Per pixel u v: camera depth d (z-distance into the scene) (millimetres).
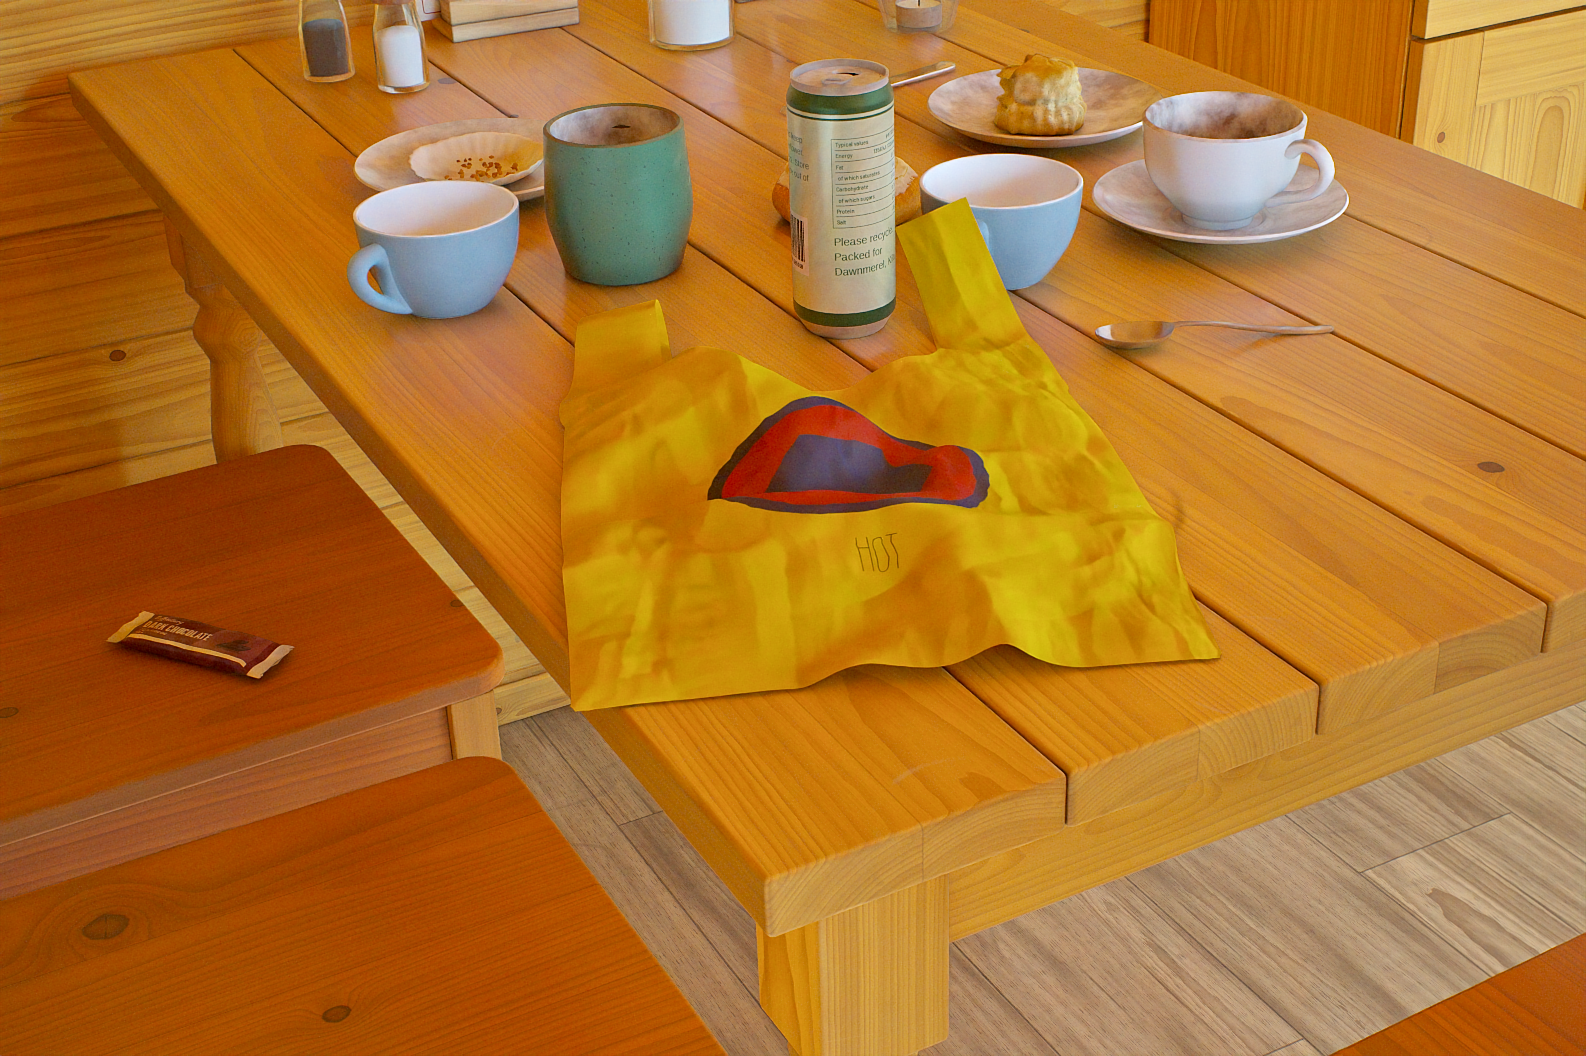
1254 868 1986
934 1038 929
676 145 1261
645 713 881
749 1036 1810
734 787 833
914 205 1353
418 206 1289
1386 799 2072
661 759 853
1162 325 1188
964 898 913
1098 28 1736
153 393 1916
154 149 1544
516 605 976
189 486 1730
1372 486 1033
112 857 1399
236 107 1626
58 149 1791
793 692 891
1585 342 1170
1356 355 1165
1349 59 1999
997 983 1858
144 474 1943
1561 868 1972
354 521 1668
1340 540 988
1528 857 1987
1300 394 1125
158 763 1386
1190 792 954
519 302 1271
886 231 1183
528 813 1324
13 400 1860
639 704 887
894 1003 908
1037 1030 1805
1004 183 1301
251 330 1774
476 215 1291
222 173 1493
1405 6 1919
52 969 1210
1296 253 1297
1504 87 1981
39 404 1872
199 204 1439
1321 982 1846
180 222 1455
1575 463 1046
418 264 1216
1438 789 2084
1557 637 946
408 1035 1152
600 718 908
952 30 1746
